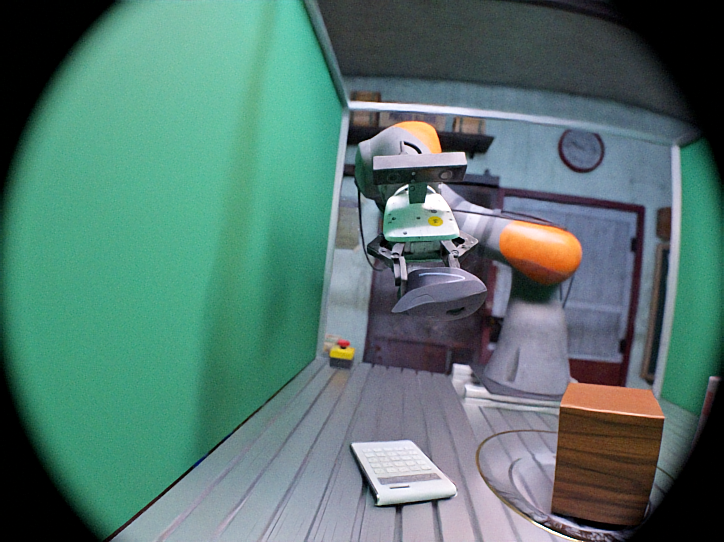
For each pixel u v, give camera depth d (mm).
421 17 1412
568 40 1376
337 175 1077
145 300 323
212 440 480
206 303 437
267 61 513
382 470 459
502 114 1010
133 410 315
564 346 822
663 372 940
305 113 727
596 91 1724
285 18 548
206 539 304
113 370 286
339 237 1976
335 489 426
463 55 1648
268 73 524
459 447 578
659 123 1732
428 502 415
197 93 358
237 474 428
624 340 1775
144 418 331
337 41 1655
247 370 585
